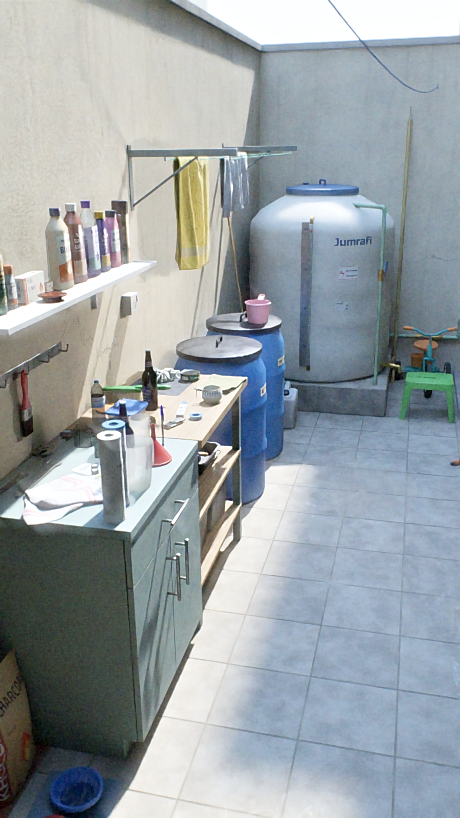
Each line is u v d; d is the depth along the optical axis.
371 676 2.583
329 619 2.893
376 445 4.538
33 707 2.265
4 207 2.203
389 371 5.522
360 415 5.039
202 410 2.840
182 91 3.754
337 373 5.036
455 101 5.223
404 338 5.868
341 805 2.083
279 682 2.560
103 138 2.858
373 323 5.025
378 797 2.106
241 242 5.276
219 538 3.123
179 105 3.723
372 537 3.487
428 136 5.340
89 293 2.357
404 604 2.981
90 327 2.860
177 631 2.481
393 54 5.219
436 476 4.108
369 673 2.597
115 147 2.976
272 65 5.434
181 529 2.444
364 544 3.428
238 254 5.210
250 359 3.619
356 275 4.835
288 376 5.108
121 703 2.172
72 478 2.257
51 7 2.395
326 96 5.415
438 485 4.001
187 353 3.603
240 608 2.970
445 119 5.277
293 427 4.817
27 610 2.139
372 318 5.002
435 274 5.648
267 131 5.596
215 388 2.959
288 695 2.500
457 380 5.577
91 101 2.732
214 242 4.559
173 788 2.145
